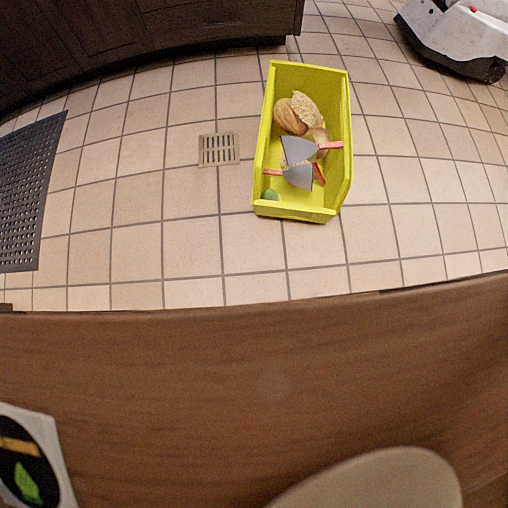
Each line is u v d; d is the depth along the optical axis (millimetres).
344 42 993
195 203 844
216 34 848
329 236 812
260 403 99
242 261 805
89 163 894
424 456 73
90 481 91
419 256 791
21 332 107
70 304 792
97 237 834
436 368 99
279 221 825
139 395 101
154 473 93
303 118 713
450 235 802
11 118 993
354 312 105
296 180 750
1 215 865
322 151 747
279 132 884
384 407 97
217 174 861
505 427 88
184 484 92
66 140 925
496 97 942
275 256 805
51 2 503
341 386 100
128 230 834
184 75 962
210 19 770
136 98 948
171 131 903
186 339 105
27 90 859
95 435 97
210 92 935
